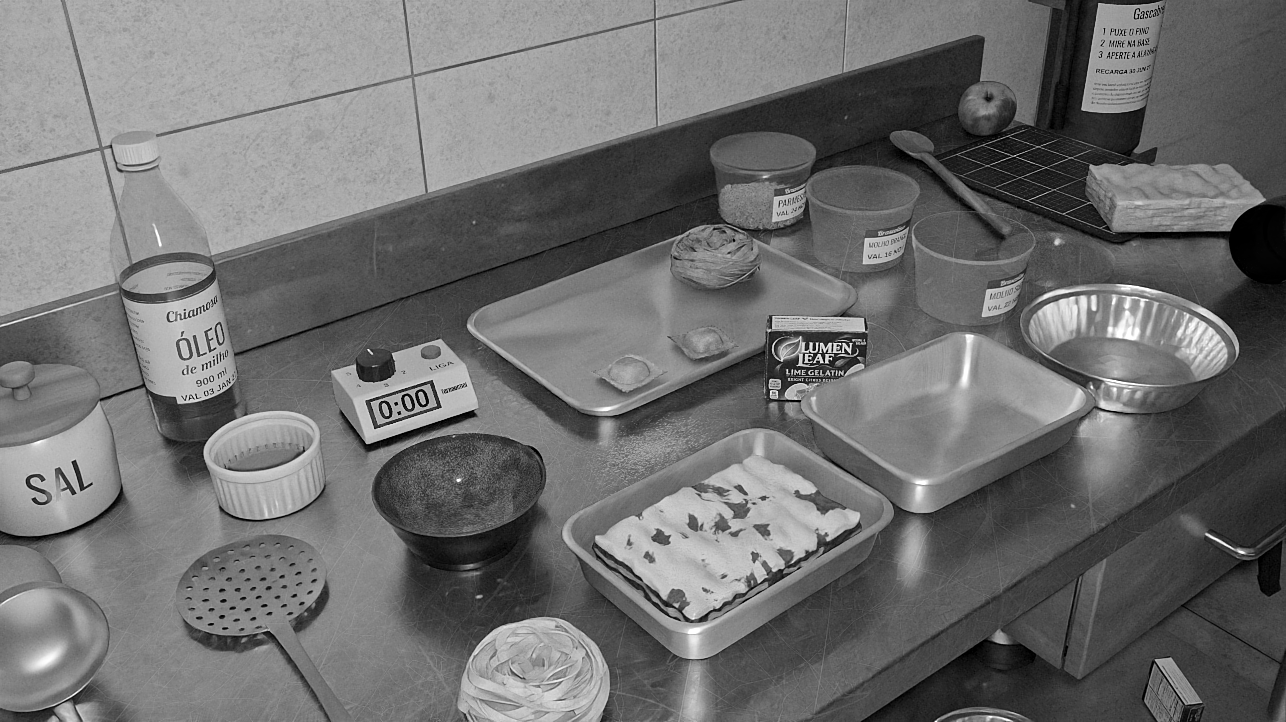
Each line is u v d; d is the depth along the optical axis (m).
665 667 0.837
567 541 0.876
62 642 0.841
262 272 1.189
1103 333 1.199
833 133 1.601
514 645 0.802
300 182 1.200
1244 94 2.279
